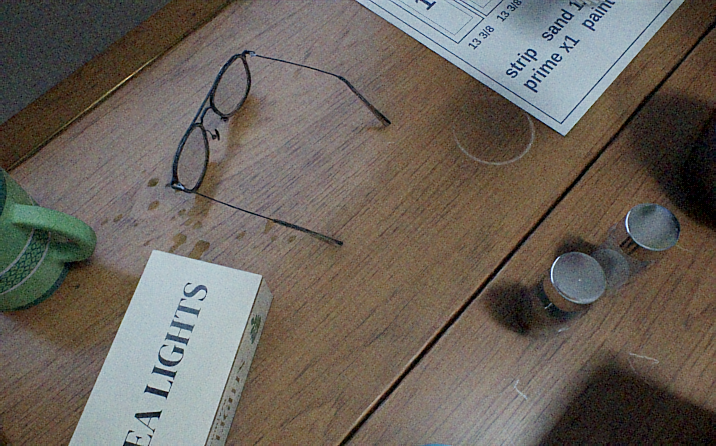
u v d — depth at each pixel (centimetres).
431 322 43.3
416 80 52.5
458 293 44.1
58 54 87.4
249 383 41.9
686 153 48.5
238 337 38.1
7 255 38.2
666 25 54.1
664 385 40.9
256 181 48.7
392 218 46.9
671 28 54.0
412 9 55.8
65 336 43.8
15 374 42.7
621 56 52.7
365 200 47.7
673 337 42.3
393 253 45.7
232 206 43.6
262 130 50.8
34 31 82.2
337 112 51.3
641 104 50.9
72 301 44.9
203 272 40.1
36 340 43.7
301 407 41.1
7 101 86.0
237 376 39.2
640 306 43.3
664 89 51.2
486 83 51.9
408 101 51.6
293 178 48.7
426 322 43.3
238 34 55.4
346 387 41.5
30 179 49.6
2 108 86.1
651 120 49.9
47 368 42.8
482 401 40.8
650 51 53.0
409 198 47.6
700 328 42.5
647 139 49.2
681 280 44.0
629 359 41.7
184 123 51.4
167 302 39.3
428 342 42.7
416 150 49.5
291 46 54.6
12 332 44.1
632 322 42.8
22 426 41.2
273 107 51.8
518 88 51.6
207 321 38.6
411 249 45.7
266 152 49.9
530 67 52.5
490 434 39.9
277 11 56.4
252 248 46.2
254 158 49.7
